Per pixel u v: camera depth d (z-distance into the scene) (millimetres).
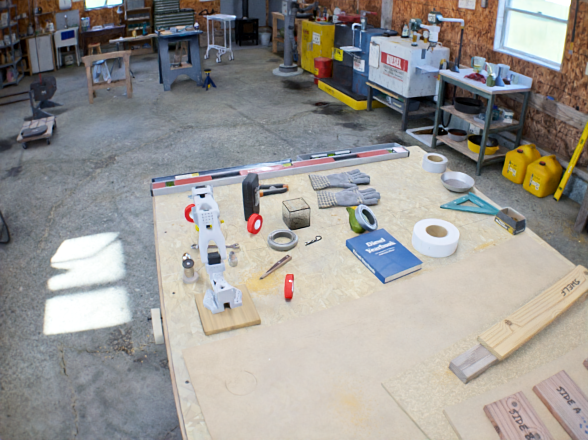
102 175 3796
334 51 6220
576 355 896
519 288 1187
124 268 2623
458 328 1052
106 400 1690
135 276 2563
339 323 1074
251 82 6828
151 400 1742
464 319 1082
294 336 1028
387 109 5752
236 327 1049
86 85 6834
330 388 884
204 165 4058
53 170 3847
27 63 8023
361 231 1447
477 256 1338
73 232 2932
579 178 3530
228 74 7312
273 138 4708
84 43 8644
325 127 5055
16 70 7420
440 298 1161
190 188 1694
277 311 1122
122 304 2319
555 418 734
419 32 5480
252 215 1427
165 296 1142
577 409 728
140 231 3020
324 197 1645
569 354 903
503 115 4042
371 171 1906
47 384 1687
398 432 774
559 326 1015
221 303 1071
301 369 932
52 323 2082
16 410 1478
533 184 3669
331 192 1691
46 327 2043
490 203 1673
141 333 2133
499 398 810
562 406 744
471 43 4663
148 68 7854
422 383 882
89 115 5364
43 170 3838
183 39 6368
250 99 5989
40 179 3662
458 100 4417
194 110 5530
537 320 979
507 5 4181
